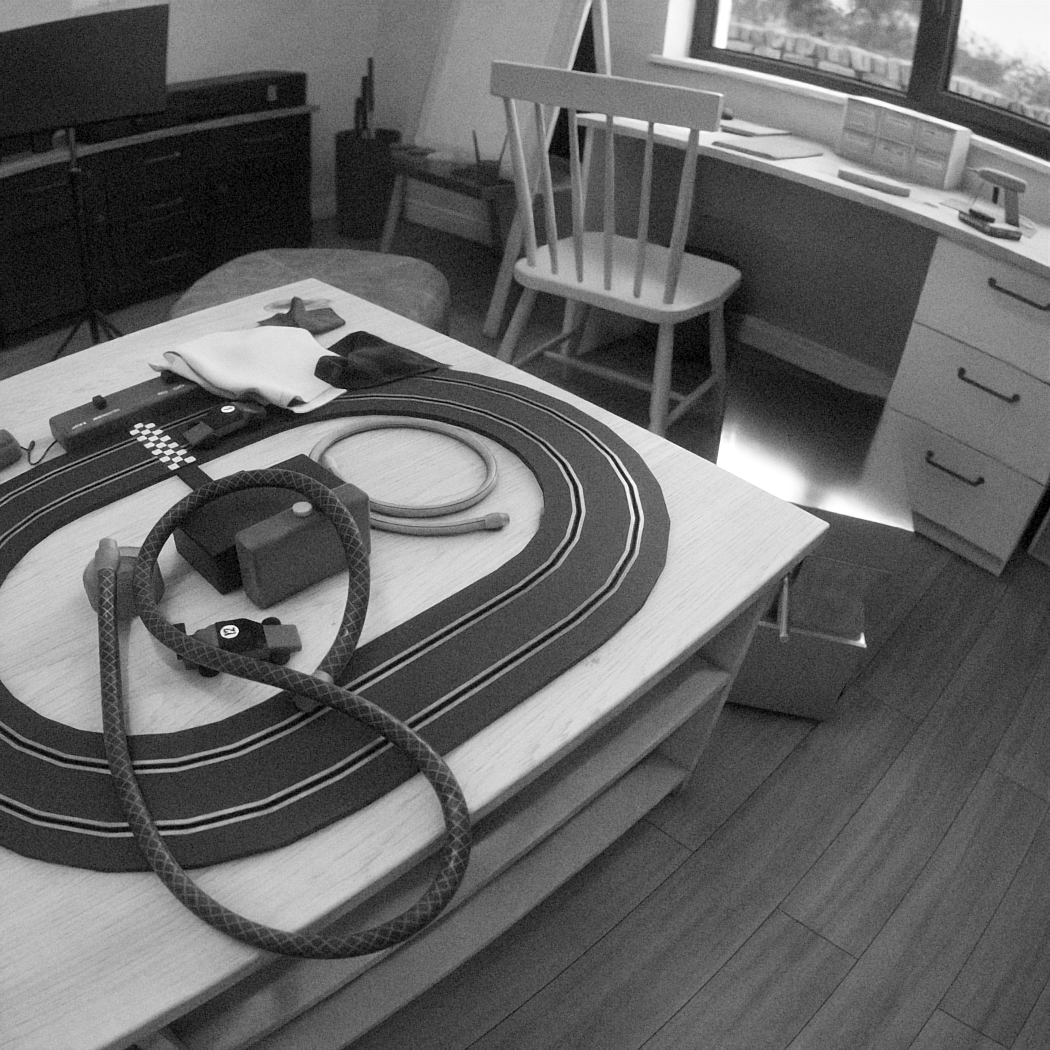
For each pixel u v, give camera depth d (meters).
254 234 2.690
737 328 2.520
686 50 2.257
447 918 0.933
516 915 0.942
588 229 2.076
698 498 0.871
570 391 2.166
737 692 1.309
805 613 1.237
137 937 0.442
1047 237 1.492
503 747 0.600
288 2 2.574
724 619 0.733
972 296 1.419
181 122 2.241
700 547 0.805
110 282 2.383
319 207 3.270
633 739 0.911
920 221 1.405
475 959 0.959
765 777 1.223
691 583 0.761
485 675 0.646
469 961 0.956
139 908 0.460
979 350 1.467
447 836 0.525
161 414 0.927
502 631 0.686
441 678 0.640
